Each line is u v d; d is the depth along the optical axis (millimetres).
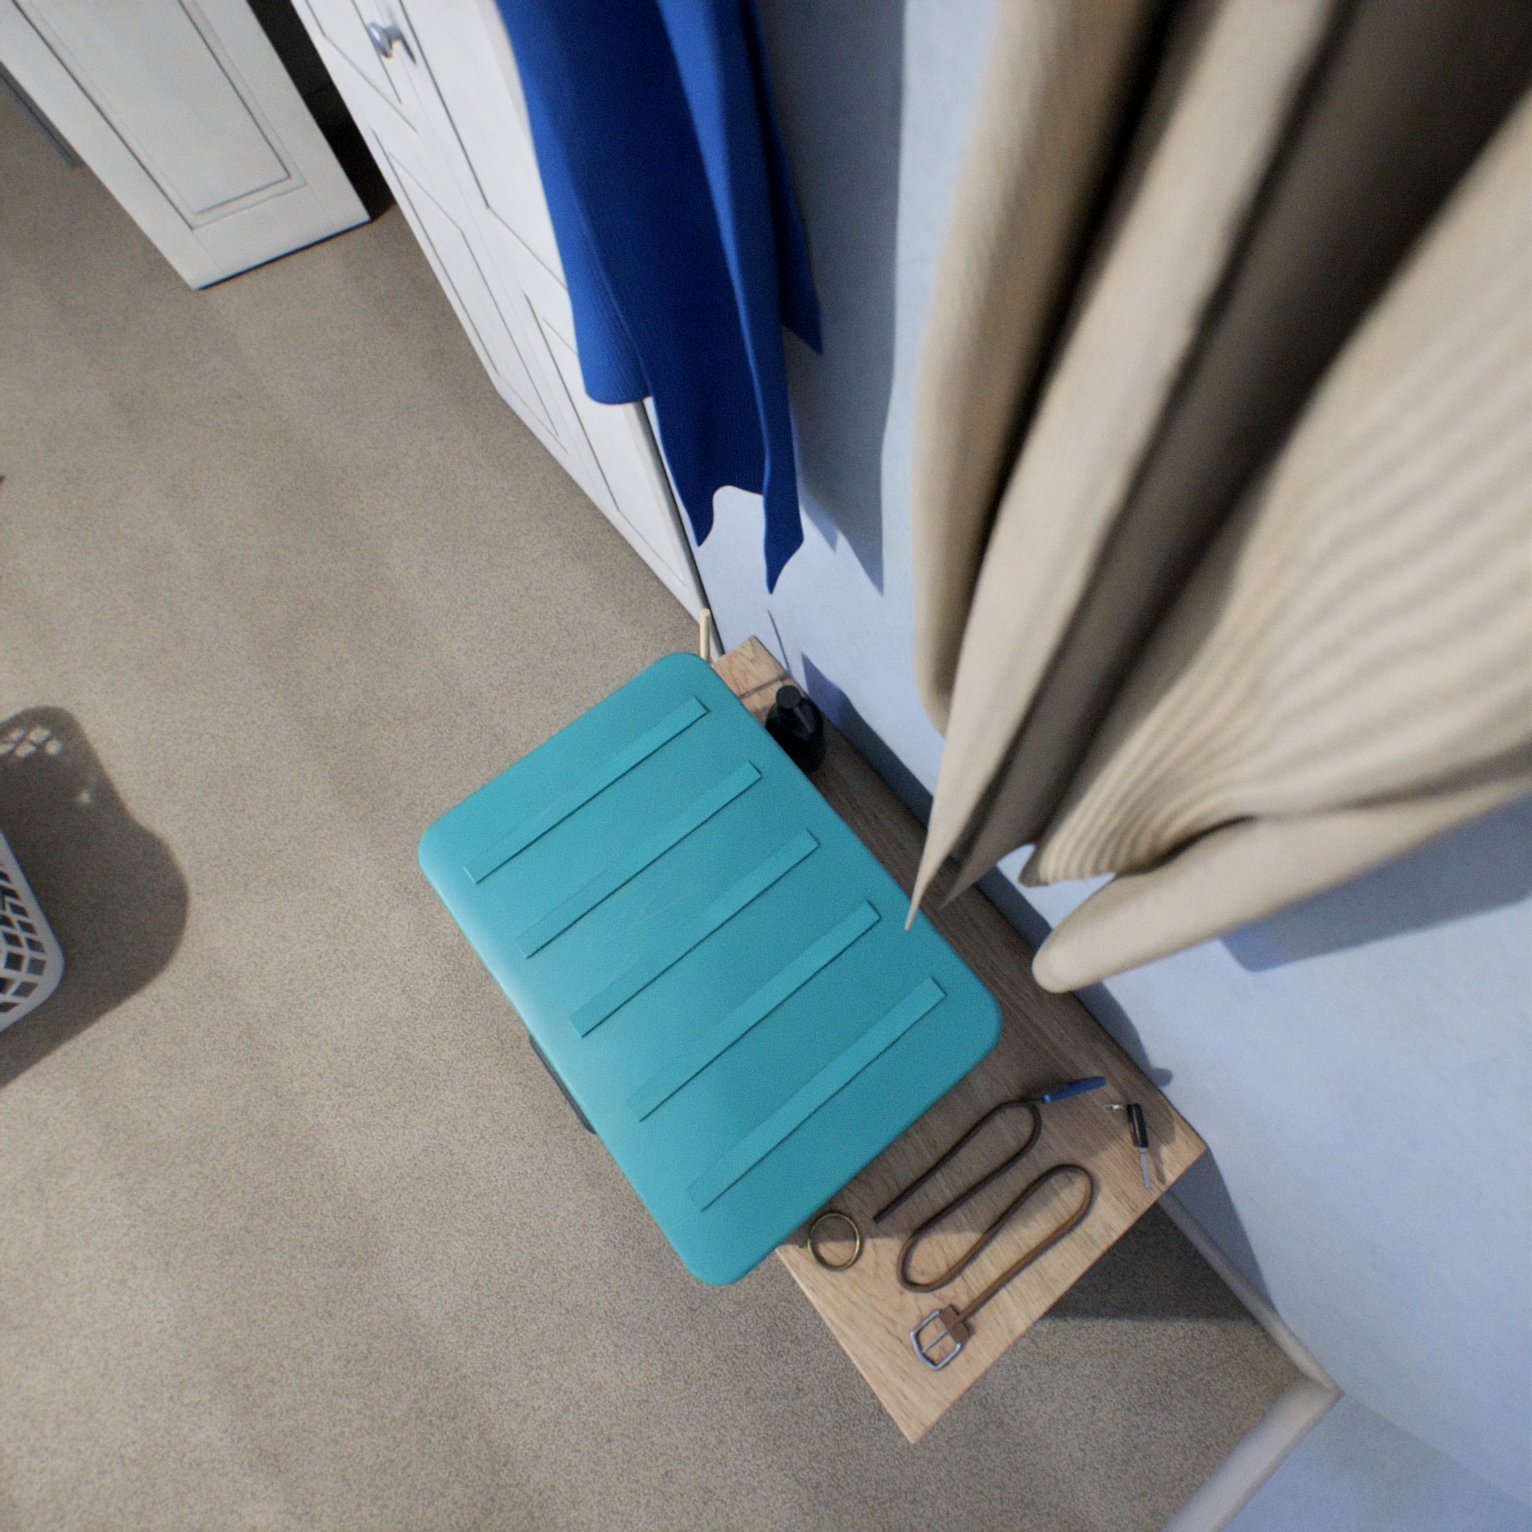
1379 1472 1066
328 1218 1413
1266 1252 1094
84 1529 1282
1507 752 169
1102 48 148
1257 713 225
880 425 566
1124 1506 1265
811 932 875
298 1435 1316
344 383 1986
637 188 449
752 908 884
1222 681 232
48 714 1724
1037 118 155
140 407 1975
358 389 1979
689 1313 1358
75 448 1941
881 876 892
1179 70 156
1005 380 232
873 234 447
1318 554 164
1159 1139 1000
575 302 508
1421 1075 531
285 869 1609
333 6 1109
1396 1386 1001
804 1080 828
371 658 1750
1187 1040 834
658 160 454
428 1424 1317
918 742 928
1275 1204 936
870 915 876
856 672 950
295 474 1904
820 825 911
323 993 1533
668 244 494
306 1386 1336
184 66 1744
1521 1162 502
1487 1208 568
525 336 1394
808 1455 1294
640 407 961
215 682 1740
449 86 947
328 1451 1308
